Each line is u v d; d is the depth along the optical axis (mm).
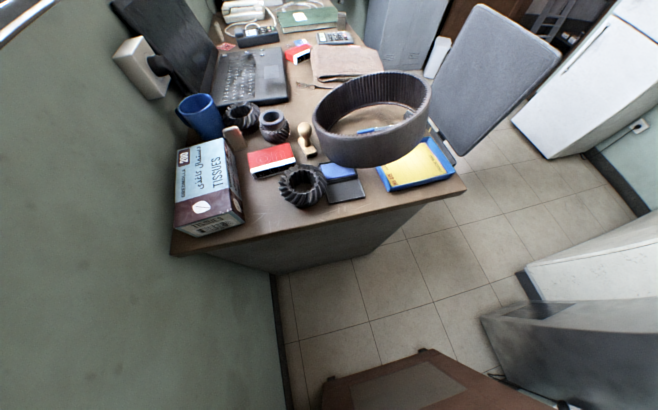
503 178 1330
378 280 1021
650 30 670
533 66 482
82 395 154
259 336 641
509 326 745
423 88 323
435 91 844
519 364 717
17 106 147
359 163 352
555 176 1343
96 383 171
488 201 1242
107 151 249
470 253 1083
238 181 396
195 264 399
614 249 594
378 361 855
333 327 921
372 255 1083
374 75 402
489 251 1087
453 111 770
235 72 561
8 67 136
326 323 929
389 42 1674
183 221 294
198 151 362
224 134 392
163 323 282
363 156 333
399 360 796
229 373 417
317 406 779
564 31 2219
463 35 654
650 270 494
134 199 282
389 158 337
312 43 692
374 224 532
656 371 307
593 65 971
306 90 549
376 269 1047
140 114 324
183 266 360
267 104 512
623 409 367
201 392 317
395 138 300
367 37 1871
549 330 586
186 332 325
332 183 392
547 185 1304
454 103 759
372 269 1048
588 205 1227
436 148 421
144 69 304
